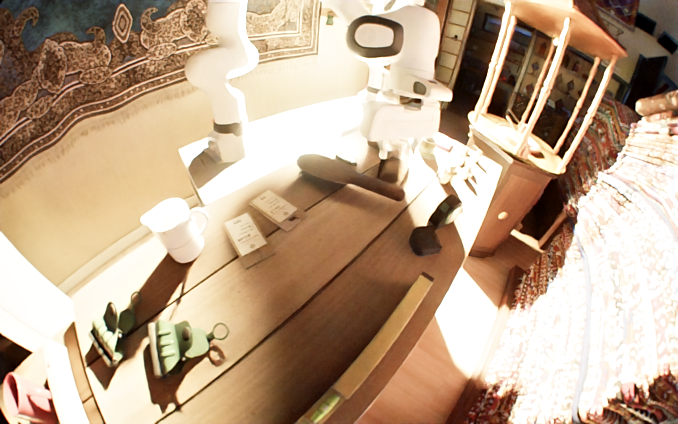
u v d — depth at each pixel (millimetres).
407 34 329
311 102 1953
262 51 1260
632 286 289
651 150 342
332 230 422
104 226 951
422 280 305
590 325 393
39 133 393
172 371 196
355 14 409
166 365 185
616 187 524
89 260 896
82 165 704
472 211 507
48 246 592
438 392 835
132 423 122
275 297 315
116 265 284
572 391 295
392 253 398
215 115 631
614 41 343
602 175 671
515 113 1760
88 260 889
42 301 364
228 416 180
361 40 347
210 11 396
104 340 170
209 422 167
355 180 466
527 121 1711
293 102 1796
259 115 1609
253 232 387
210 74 496
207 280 313
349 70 2071
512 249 1560
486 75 4741
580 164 1208
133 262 300
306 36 1423
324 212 452
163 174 1208
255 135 885
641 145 401
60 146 531
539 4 484
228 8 402
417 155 664
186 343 207
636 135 445
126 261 297
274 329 280
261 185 490
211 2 397
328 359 259
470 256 1480
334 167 488
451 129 3183
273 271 346
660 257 215
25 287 278
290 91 1703
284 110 1772
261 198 451
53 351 118
